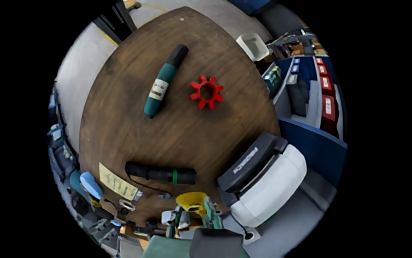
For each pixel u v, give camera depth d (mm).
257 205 95
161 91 105
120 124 118
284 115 357
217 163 188
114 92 98
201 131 156
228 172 153
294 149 97
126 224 238
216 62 124
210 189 215
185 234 342
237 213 105
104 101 95
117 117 113
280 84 613
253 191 116
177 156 160
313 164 123
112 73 85
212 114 151
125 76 96
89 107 83
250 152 145
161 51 99
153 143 143
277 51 416
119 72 89
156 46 93
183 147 157
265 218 82
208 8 462
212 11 507
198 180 192
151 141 141
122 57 80
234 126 169
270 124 198
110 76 85
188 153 163
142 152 142
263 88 159
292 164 90
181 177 139
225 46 115
